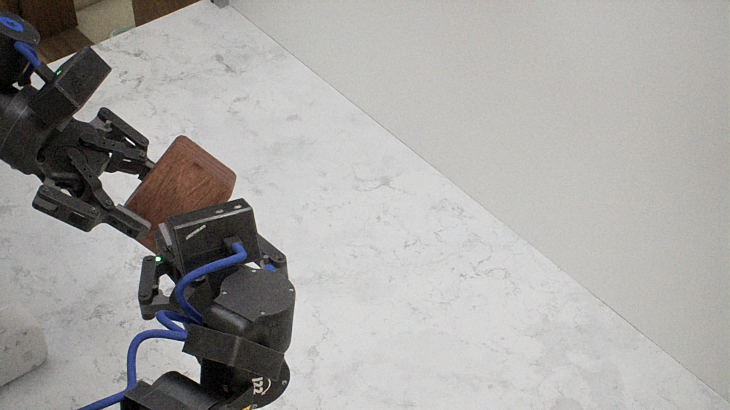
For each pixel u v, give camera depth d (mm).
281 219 1539
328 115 1693
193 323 943
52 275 1464
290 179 1594
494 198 1528
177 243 939
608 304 1432
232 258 910
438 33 1466
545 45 1313
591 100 1291
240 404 902
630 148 1275
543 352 1382
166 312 926
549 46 1308
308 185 1586
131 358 883
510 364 1369
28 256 1487
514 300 1440
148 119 1683
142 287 1022
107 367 1361
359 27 1608
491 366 1366
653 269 1334
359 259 1488
